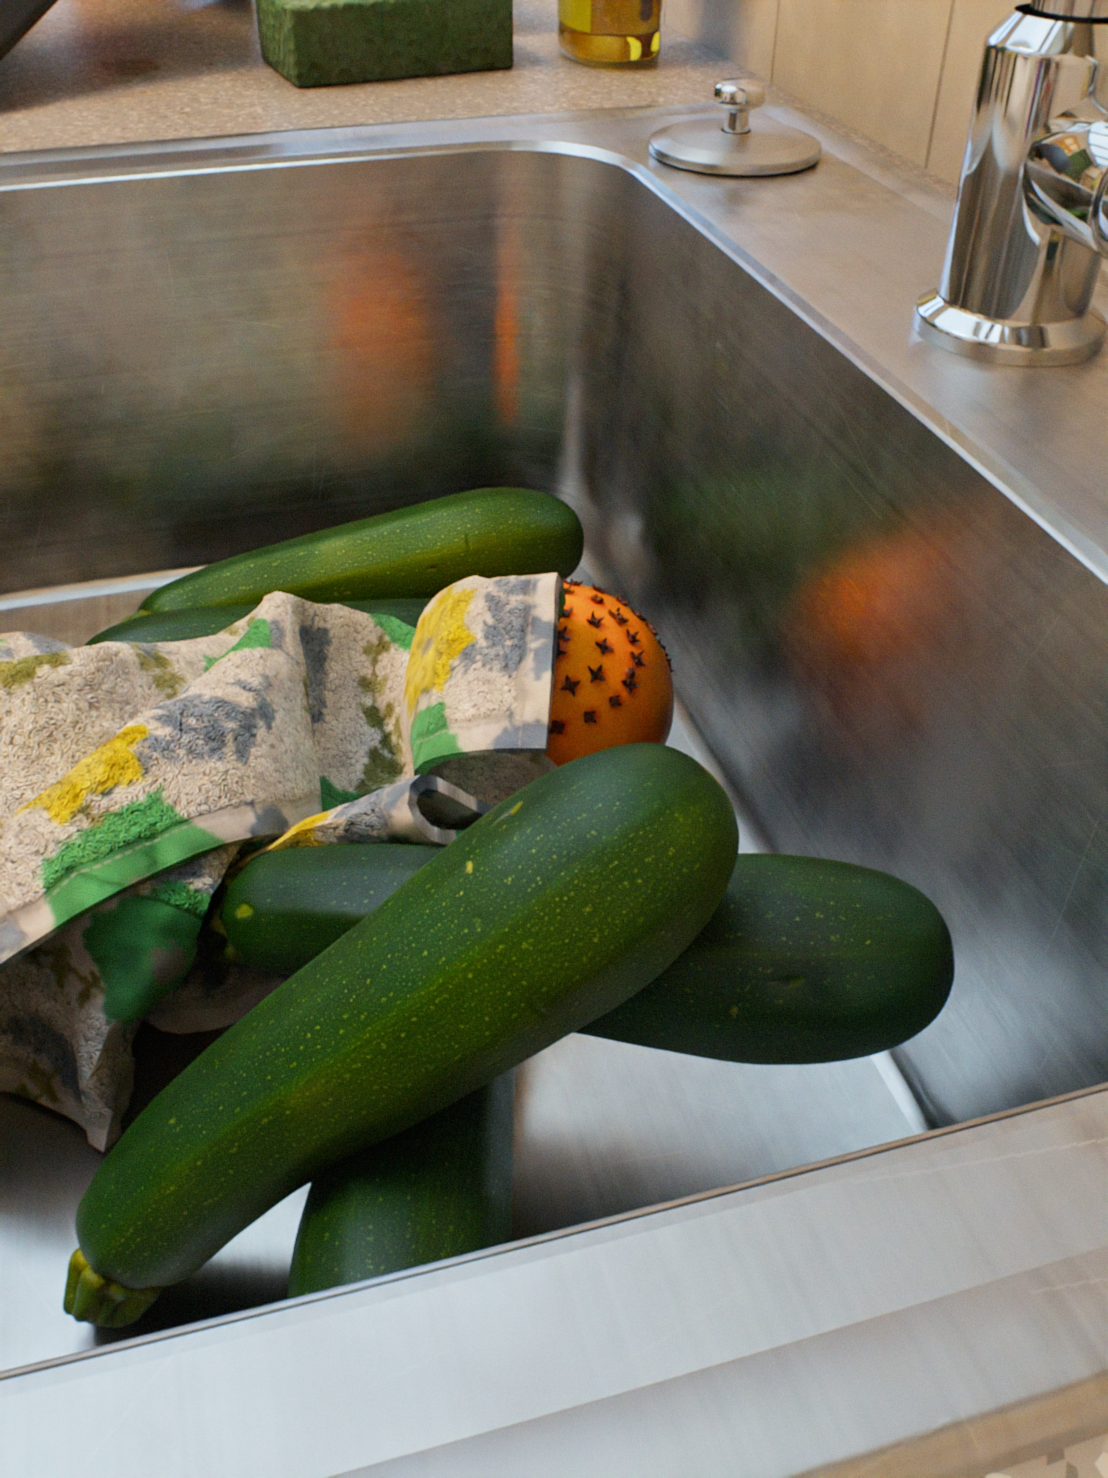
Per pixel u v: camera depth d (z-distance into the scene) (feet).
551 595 1.315
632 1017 1.007
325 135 1.724
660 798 0.870
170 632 1.510
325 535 1.738
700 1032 0.995
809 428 1.271
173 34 2.310
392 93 1.954
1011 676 1.003
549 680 1.278
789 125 1.787
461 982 0.870
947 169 1.613
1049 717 0.964
